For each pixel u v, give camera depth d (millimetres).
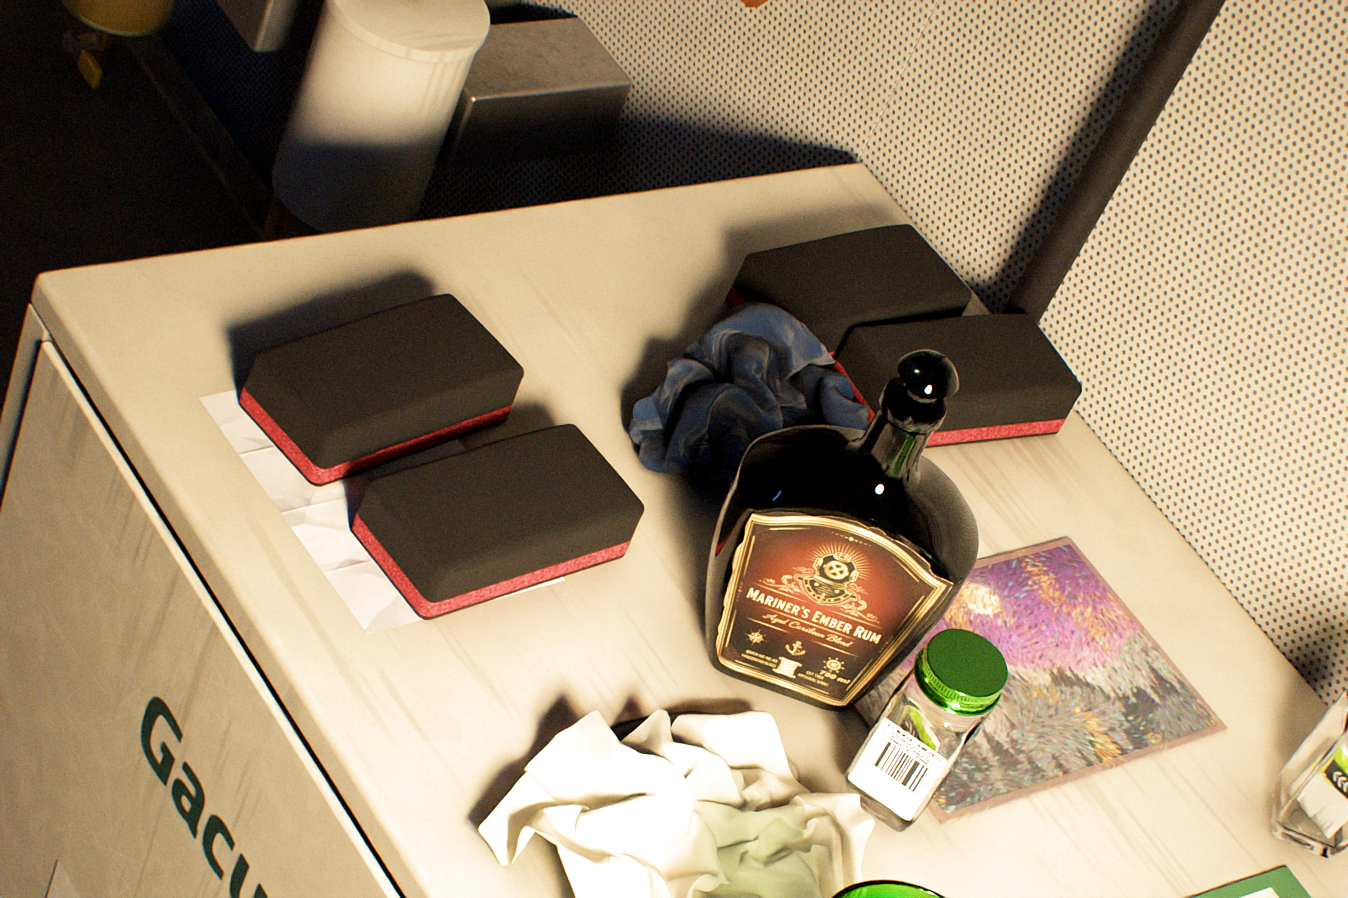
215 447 1447
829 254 1687
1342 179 1567
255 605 1382
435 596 1402
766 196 1779
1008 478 1668
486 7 1936
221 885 1466
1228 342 1660
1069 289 1754
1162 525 1691
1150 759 1541
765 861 1367
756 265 1658
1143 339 1714
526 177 2194
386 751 1347
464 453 1449
